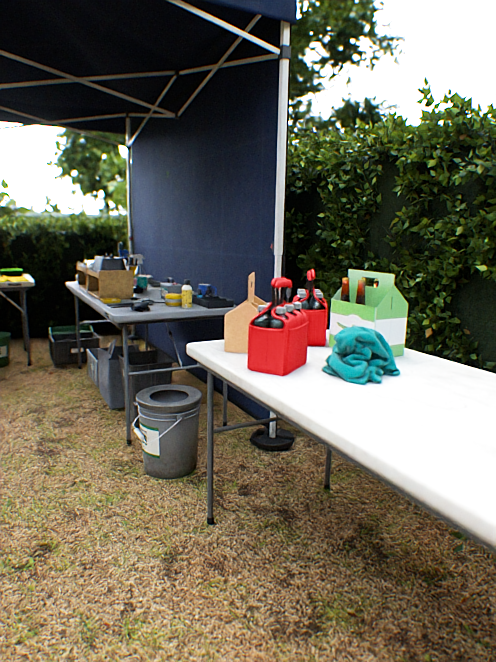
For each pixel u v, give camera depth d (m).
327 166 2.298
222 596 1.504
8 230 4.787
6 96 4.121
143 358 3.031
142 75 3.348
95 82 4.230
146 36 3.045
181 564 1.648
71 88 4.211
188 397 2.261
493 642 1.324
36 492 2.085
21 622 1.364
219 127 2.989
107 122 4.701
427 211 1.969
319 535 1.831
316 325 1.745
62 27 3.447
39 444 2.567
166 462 2.204
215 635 1.349
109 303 2.739
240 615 1.427
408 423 1.048
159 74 3.402
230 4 2.044
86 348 4.171
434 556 1.710
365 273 1.677
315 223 2.660
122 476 2.250
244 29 2.637
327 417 1.077
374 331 1.430
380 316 1.561
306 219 2.733
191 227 3.535
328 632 1.369
